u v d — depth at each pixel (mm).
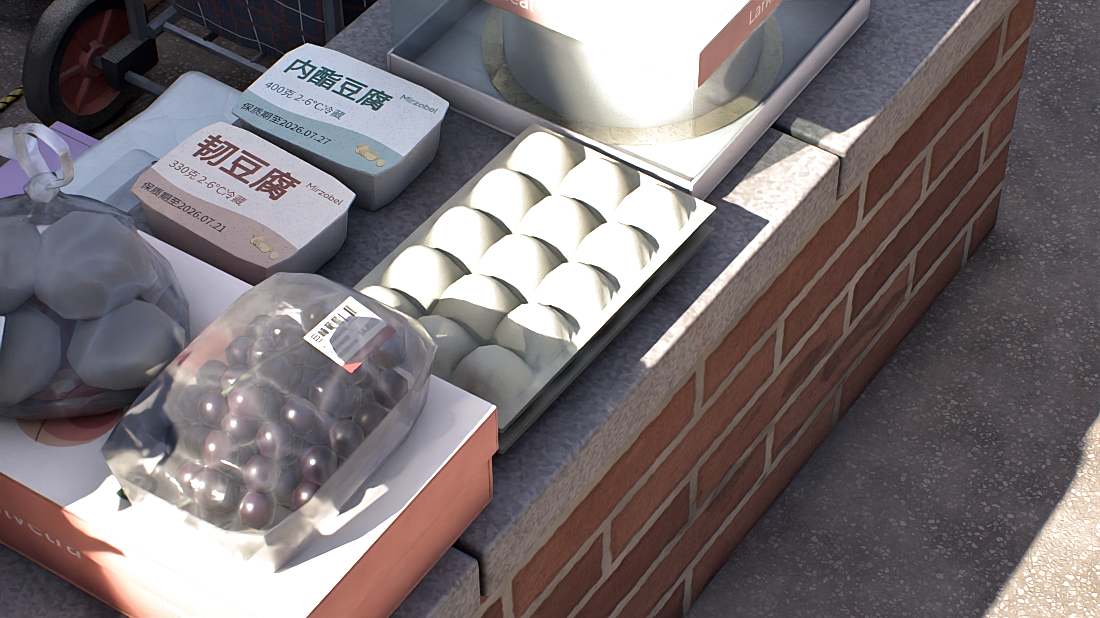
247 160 1640
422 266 1540
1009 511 2025
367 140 1654
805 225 1703
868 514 2024
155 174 1631
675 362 1593
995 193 2219
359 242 1648
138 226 1661
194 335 1463
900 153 1922
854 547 1998
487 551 1455
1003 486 2045
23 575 1442
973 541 2002
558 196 1586
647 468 1722
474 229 1568
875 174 1889
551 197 1588
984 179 2167
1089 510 2025
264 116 1673
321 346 1339
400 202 1677
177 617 1378
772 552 1995
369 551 1346
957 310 2196
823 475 2055
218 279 1498
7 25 2507
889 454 2071
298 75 1705
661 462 1742
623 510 1716
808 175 1693
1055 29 2488
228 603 1320
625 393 1546
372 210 1669
